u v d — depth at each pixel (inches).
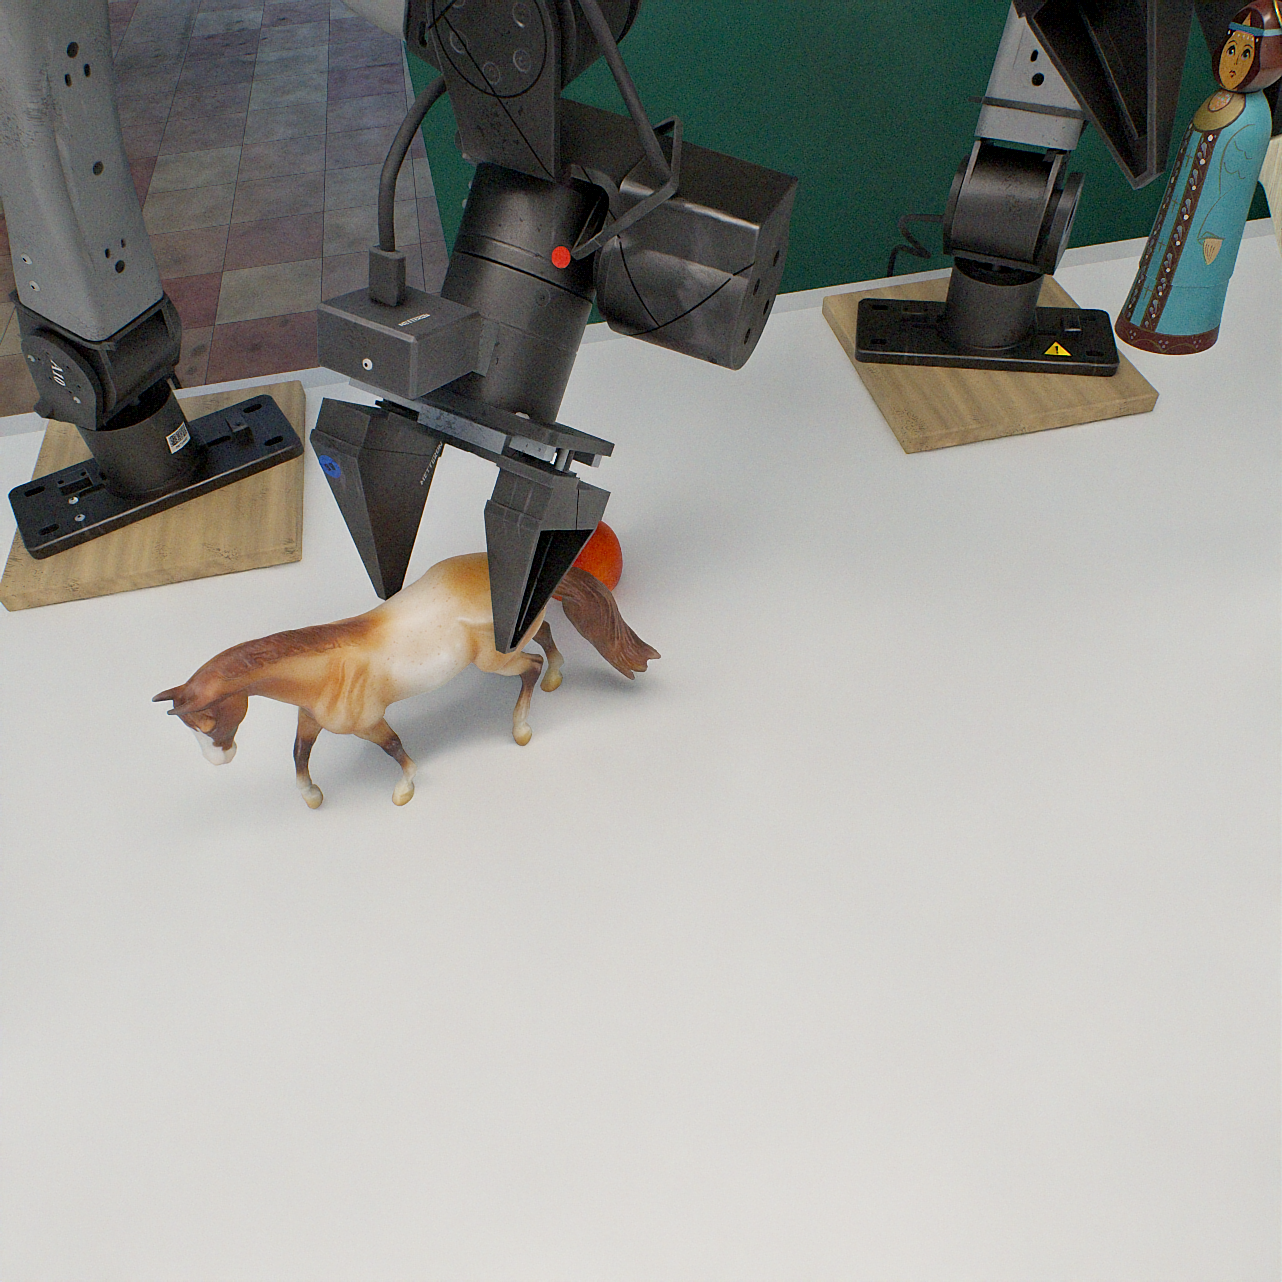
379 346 13.29
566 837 20.56
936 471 27.31
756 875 19.81
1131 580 24.40
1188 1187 15.95
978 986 18.18
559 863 20.18
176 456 26.35
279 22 143.85
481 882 19.99
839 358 30.91
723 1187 16.27
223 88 128.91
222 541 25.87
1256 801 20.34
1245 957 18.29
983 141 25.55
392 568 18.83
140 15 148.63
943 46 57.46
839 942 18.84
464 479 28.03
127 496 26.42
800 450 28.15
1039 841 20.00
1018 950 18.58
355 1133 17.06
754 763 21.50
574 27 12.70
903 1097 17.02
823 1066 17.41
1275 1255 15.31
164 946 19.43
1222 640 23.07
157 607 25.36
